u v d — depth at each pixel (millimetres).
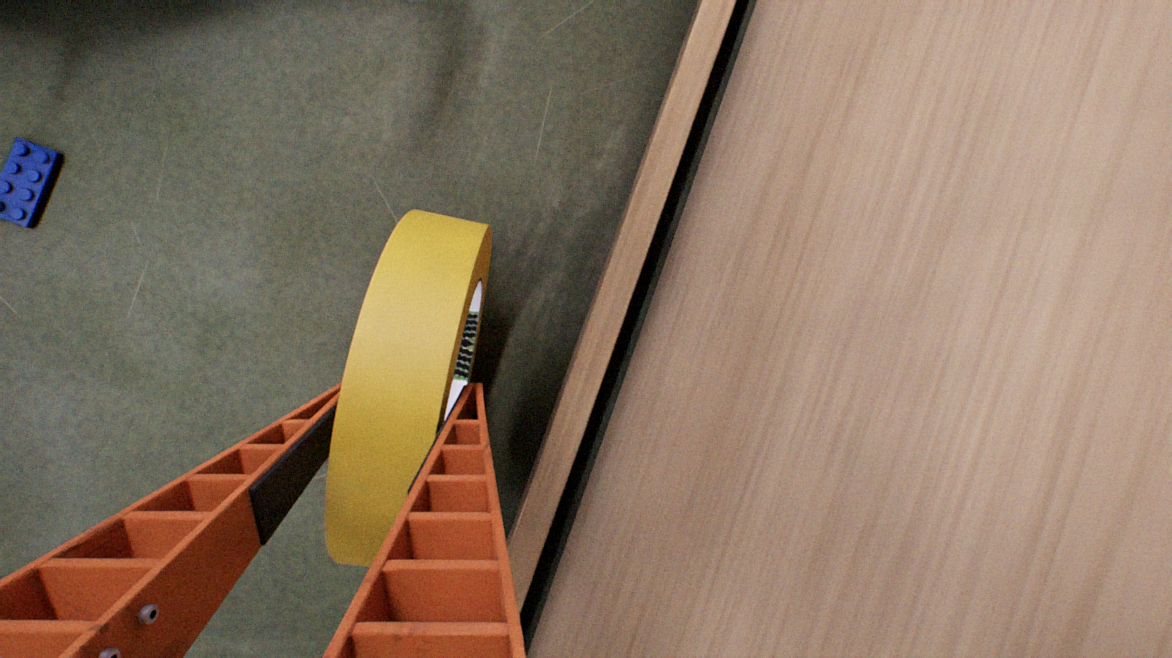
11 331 235
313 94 247
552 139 259
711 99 267
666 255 266
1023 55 165
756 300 213
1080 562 125
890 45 201
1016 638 129
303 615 249
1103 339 133
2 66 233
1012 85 165
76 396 238
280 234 246
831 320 188
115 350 239
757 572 182
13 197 231
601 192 262
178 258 242
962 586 140
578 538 250
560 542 261
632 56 263
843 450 172
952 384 155
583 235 261
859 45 211
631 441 242
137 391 240
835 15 224
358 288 250
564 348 261
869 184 191
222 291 244
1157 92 139
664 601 206
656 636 204
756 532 186
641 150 264
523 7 257
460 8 254
